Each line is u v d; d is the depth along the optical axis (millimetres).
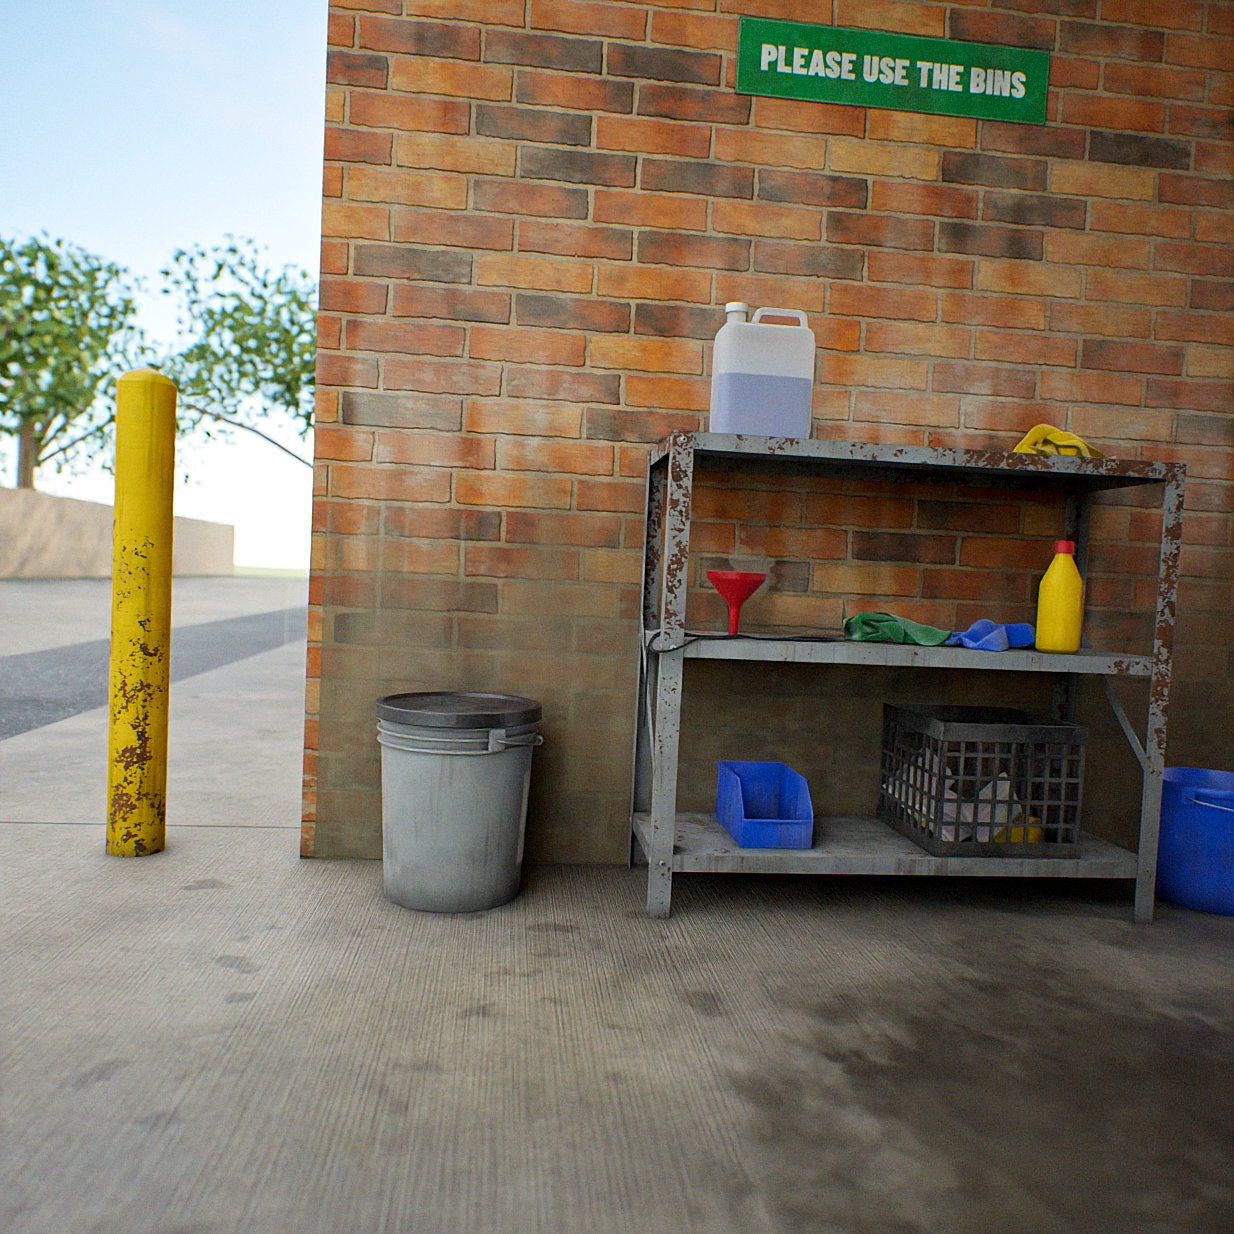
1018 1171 1072
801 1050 1327
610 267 2076
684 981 1536
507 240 2050
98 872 1922
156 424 1999
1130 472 1871
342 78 1997
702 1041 1339
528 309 2062
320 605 2047
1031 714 2092
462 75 2023
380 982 1479
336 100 1998
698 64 2074
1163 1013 1502
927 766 2155
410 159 2020
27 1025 1293
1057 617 1891
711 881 2052
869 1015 1446
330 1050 1266
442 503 2064
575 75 2048
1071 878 2200
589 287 2074
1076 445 1942
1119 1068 1319
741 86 2083
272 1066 1219
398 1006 1401
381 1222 940
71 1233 904
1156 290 2213
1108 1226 986
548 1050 1293
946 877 2161
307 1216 943
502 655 2094
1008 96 2148
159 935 1619
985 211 2159
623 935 1720
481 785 1780
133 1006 1362
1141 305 2211
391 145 2014
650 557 2116
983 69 2139
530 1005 1425
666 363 2100
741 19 2076
